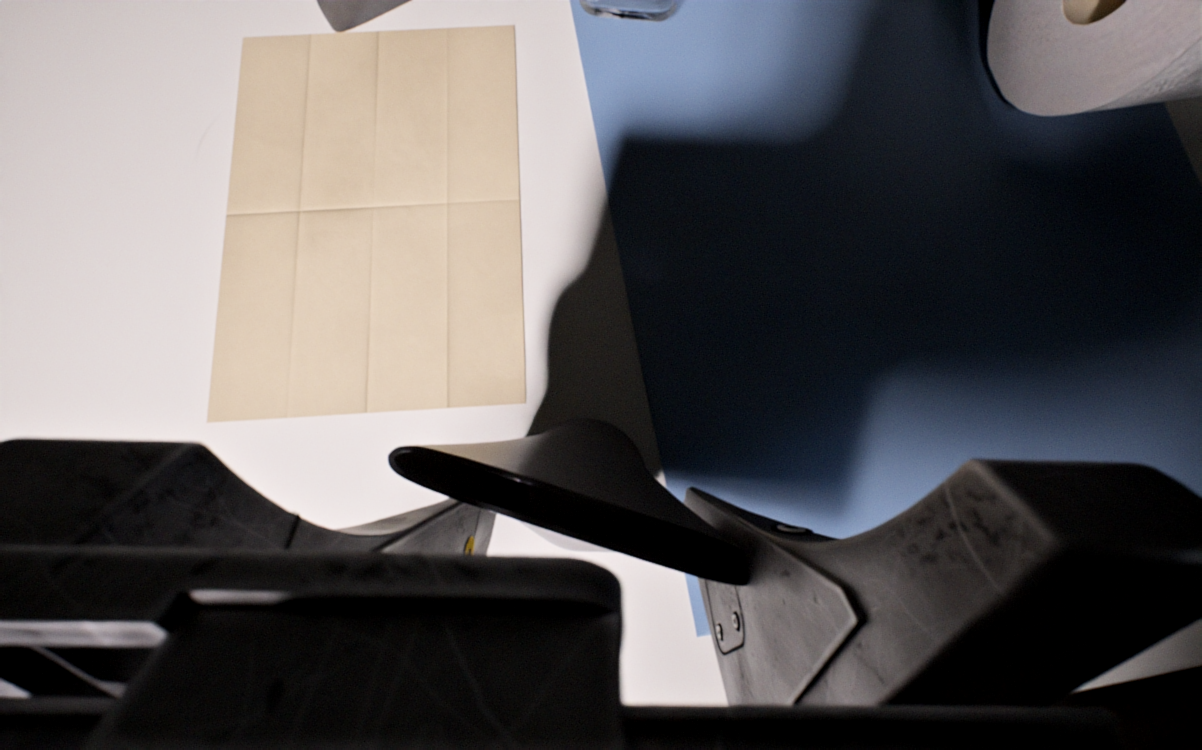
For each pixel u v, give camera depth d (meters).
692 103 0.196
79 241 0.182
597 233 0.185
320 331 0.176
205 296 0.179
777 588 0.080
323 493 0.166
